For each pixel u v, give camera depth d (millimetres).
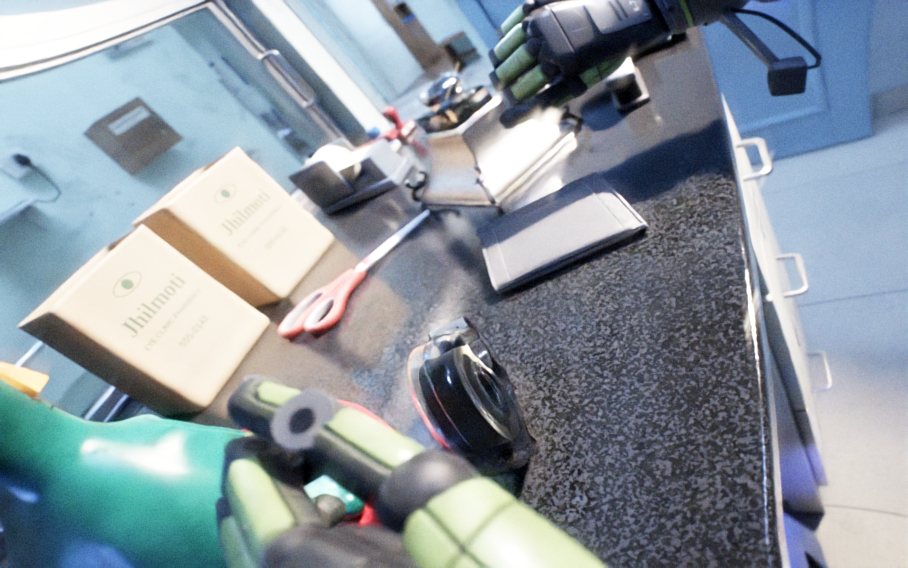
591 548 196
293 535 97
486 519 90
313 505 111
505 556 82
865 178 1479
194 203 522
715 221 309
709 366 234
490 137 507
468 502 94
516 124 398
